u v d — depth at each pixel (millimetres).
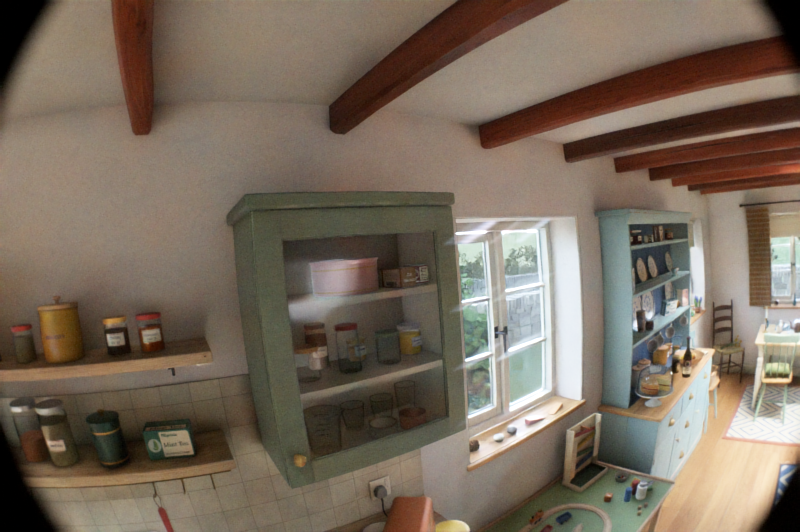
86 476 626
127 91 669
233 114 1117
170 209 1012
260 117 1167
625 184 2497
